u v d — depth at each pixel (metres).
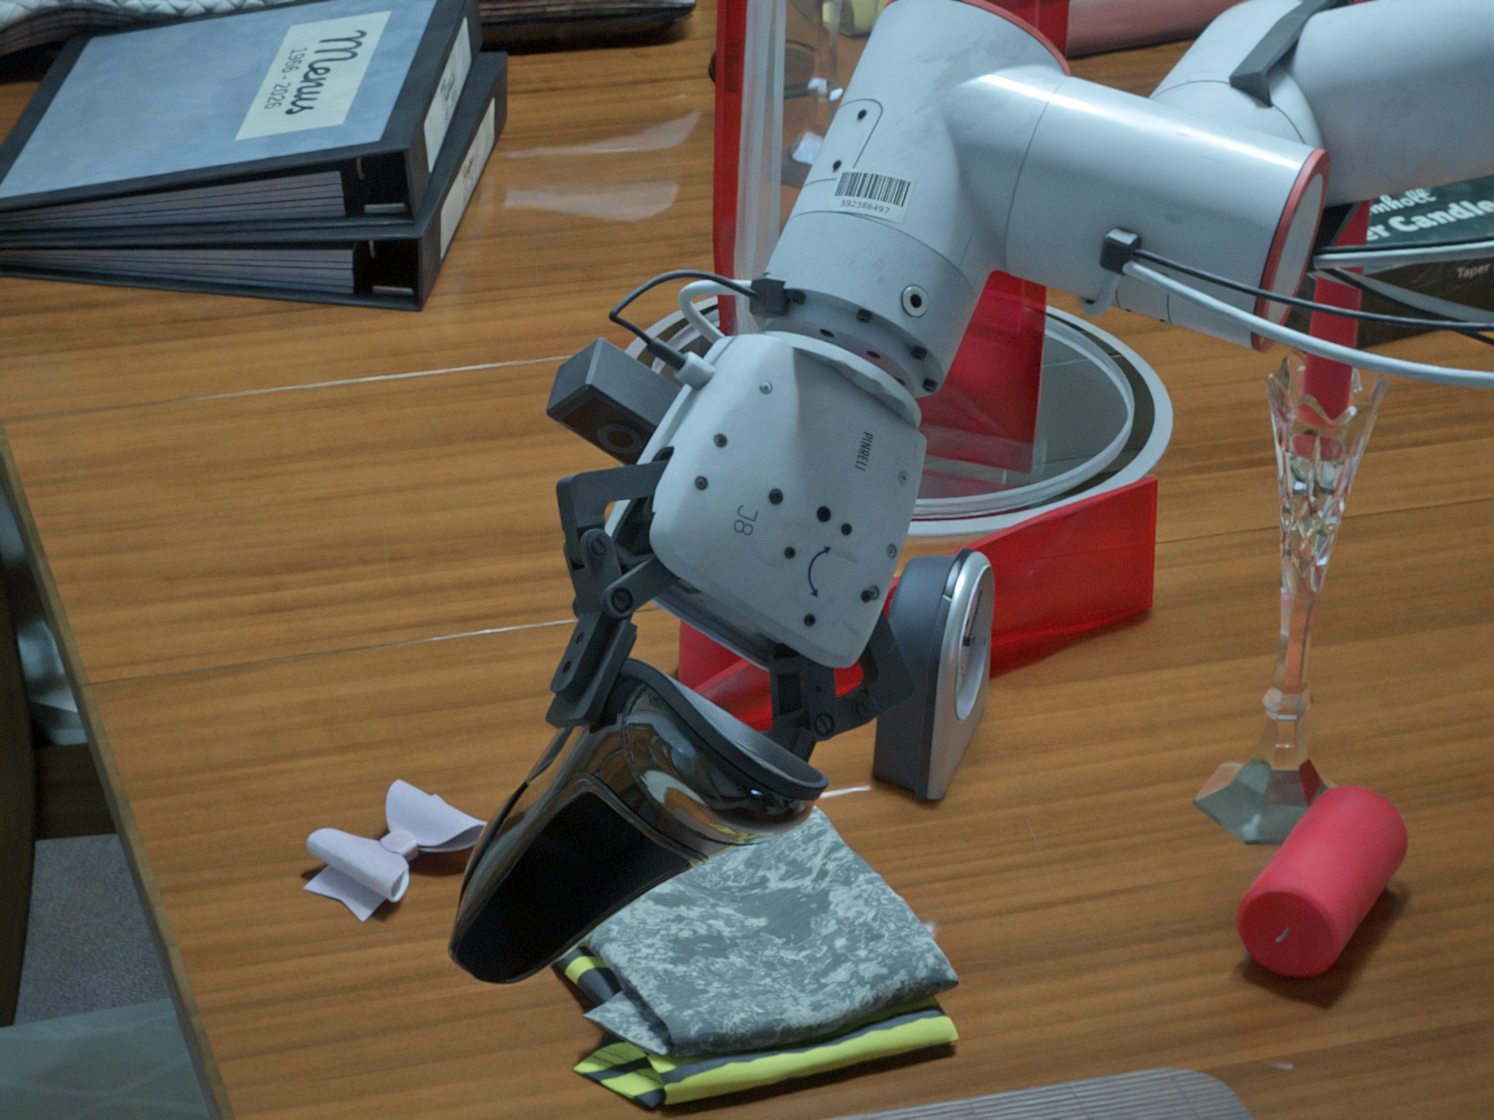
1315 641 2.013
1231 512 2.136
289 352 2.268
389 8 2.512
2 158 2.399
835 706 1.414
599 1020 1.665
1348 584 2.068
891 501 1.425
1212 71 1.479
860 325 1.417
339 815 1.835
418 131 2.321
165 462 2.143
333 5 2.539
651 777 1.326
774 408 1.402
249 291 2.332
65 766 2.445
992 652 1.991
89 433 2.170
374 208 2.319
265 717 1.910
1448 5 1.466
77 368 2.240
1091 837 1.842
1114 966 1.749
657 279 1.407
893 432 1.427
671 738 1.307
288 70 2.442
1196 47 1.526
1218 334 1.437
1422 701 1.963
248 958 1.730
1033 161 1.427
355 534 2.078
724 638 1.434
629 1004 1.680
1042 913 1.784
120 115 2.427
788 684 1.431
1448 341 2.338
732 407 1.395
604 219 2.451
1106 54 2.730
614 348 1.484
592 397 1.473
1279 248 1.402
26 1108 2.037
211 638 1.977
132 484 2.119
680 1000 1.668
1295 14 1.511
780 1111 1.646
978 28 1.450
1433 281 2.325
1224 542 2.104
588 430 1.490
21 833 2.453
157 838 1.813
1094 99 1.438
